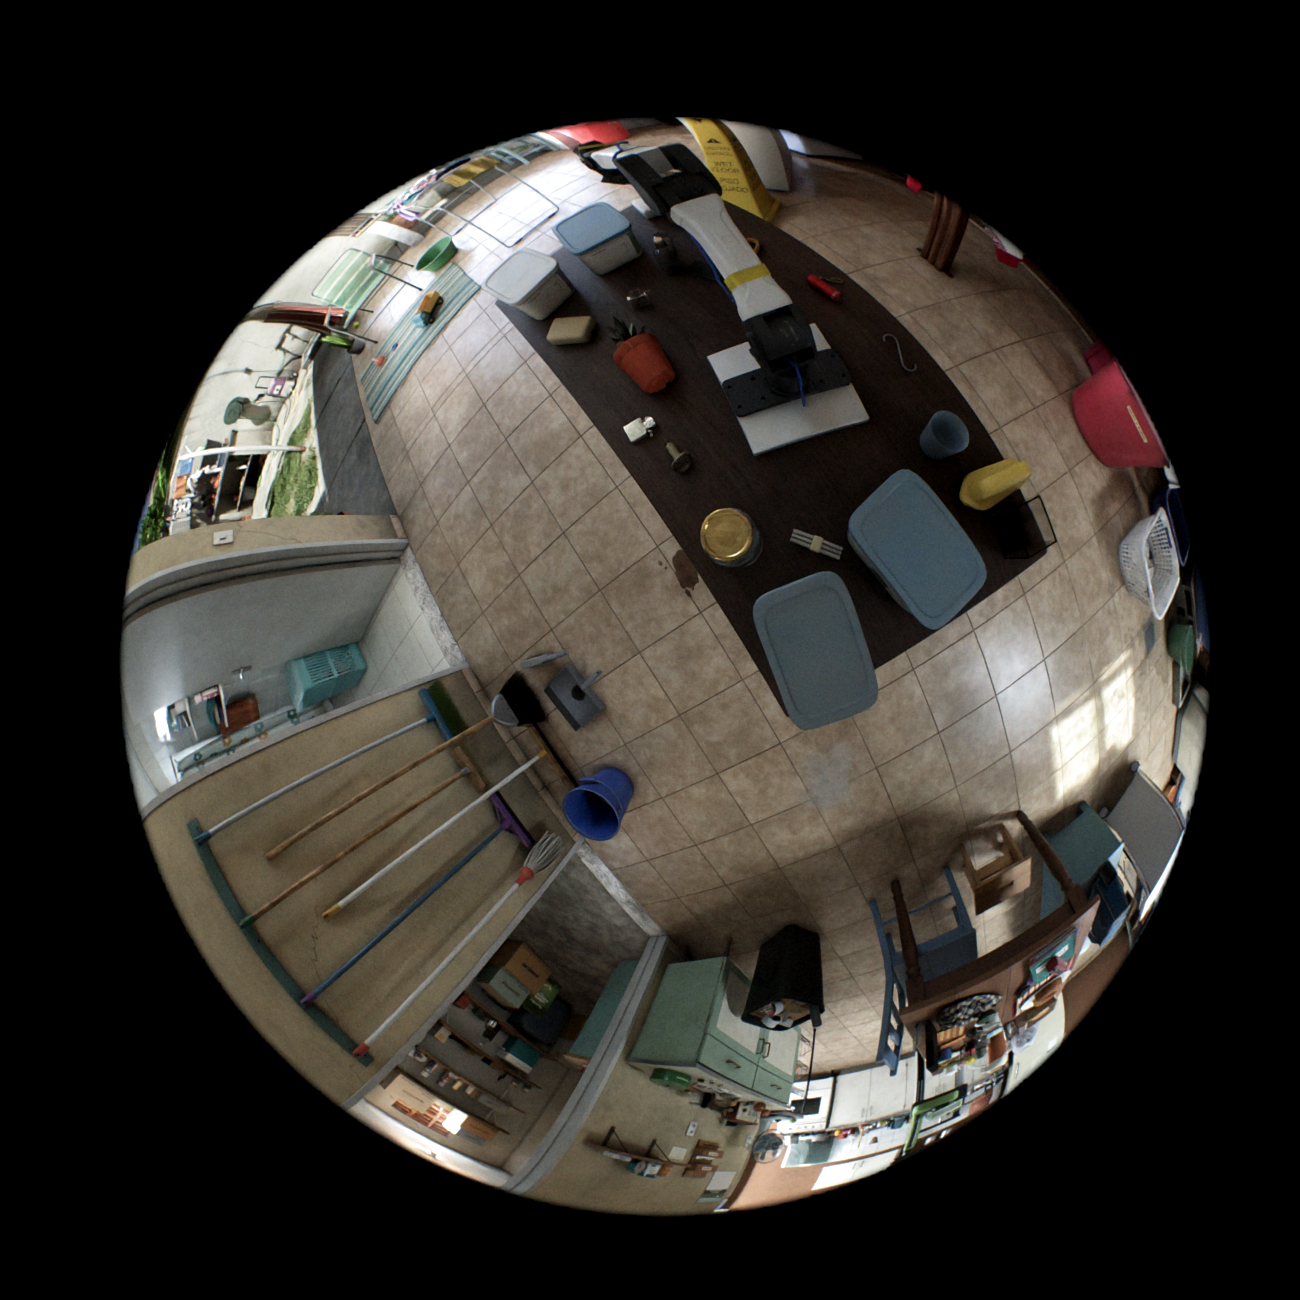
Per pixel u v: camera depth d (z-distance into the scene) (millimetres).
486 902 1210
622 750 1640
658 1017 1350
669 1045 1137
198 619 672
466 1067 1558
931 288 704
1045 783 1068
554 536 1489
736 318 451
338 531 1335
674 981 1574
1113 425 358
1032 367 645
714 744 1503
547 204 949
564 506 1444
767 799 1495
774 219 783
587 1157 508
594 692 1608
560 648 1607
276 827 660
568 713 1669
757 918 1677
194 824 335
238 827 521
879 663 535
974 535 436
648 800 1668
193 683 784
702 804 1590
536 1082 1866
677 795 1615
